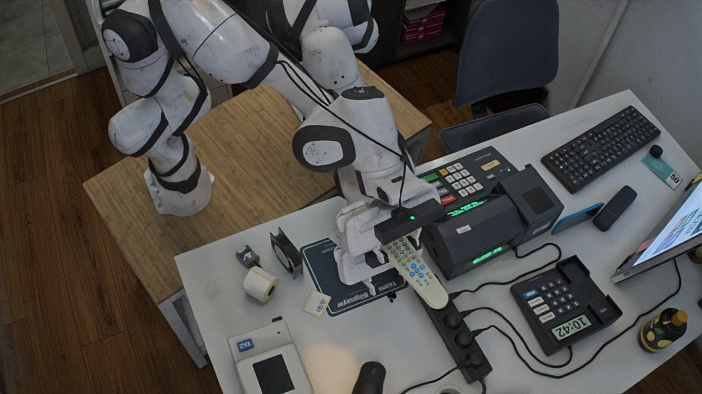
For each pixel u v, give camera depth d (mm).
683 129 1681
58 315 1903
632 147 1508
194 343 1647
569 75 2131
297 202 1516
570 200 1415
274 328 1072
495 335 1199
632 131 1543
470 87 1718
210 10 857
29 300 1924
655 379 1884
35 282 1968
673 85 1658
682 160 1524
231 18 873
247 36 883
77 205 2173
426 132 1727
